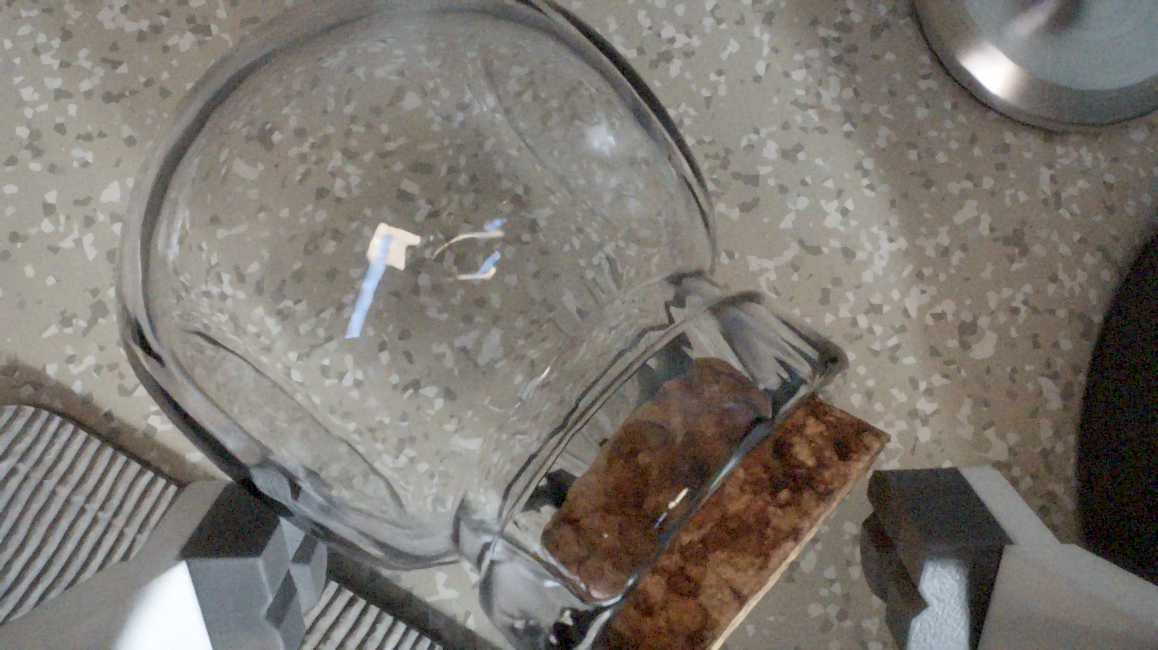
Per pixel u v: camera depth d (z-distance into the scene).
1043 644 0.083
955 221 0.163
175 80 0.159
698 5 0.168
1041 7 0.163
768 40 0.167
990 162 0.166
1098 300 0.162
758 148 0.163
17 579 0.139
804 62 0.167
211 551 0.087
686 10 0.167
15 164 0.154
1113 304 0.162
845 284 0.160
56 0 0.160
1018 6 0.163
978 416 0.157
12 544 0.140
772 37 0.167
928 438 0.156
